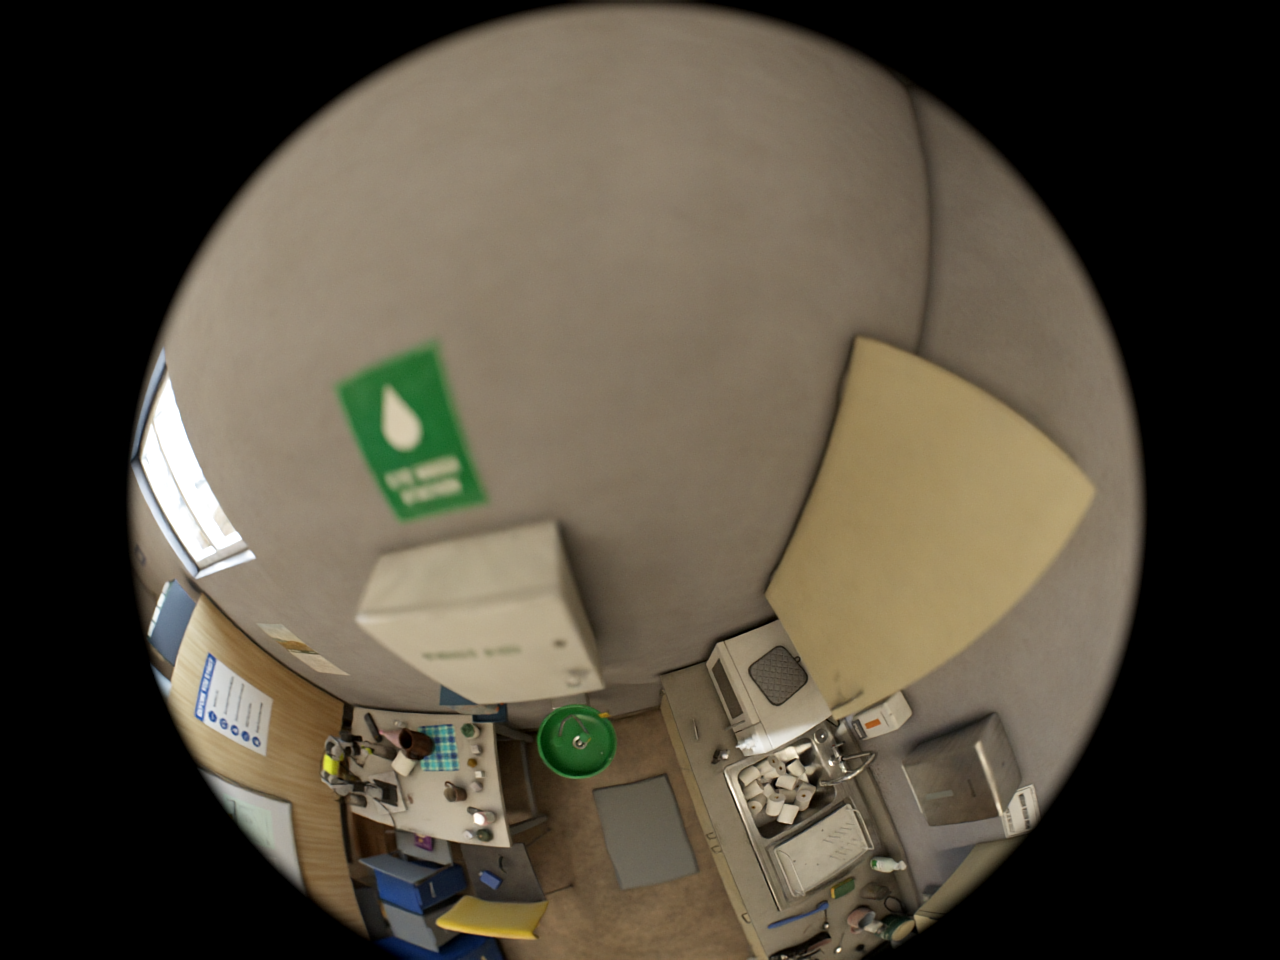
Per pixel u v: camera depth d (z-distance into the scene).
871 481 0.404
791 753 0.875
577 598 0.544
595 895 0.610
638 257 0.247
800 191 0.190
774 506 0.587
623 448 0.408
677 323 0.310
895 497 0.356
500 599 0.340
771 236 0.243
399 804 0.544
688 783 1.120
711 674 1.067
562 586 0.371
